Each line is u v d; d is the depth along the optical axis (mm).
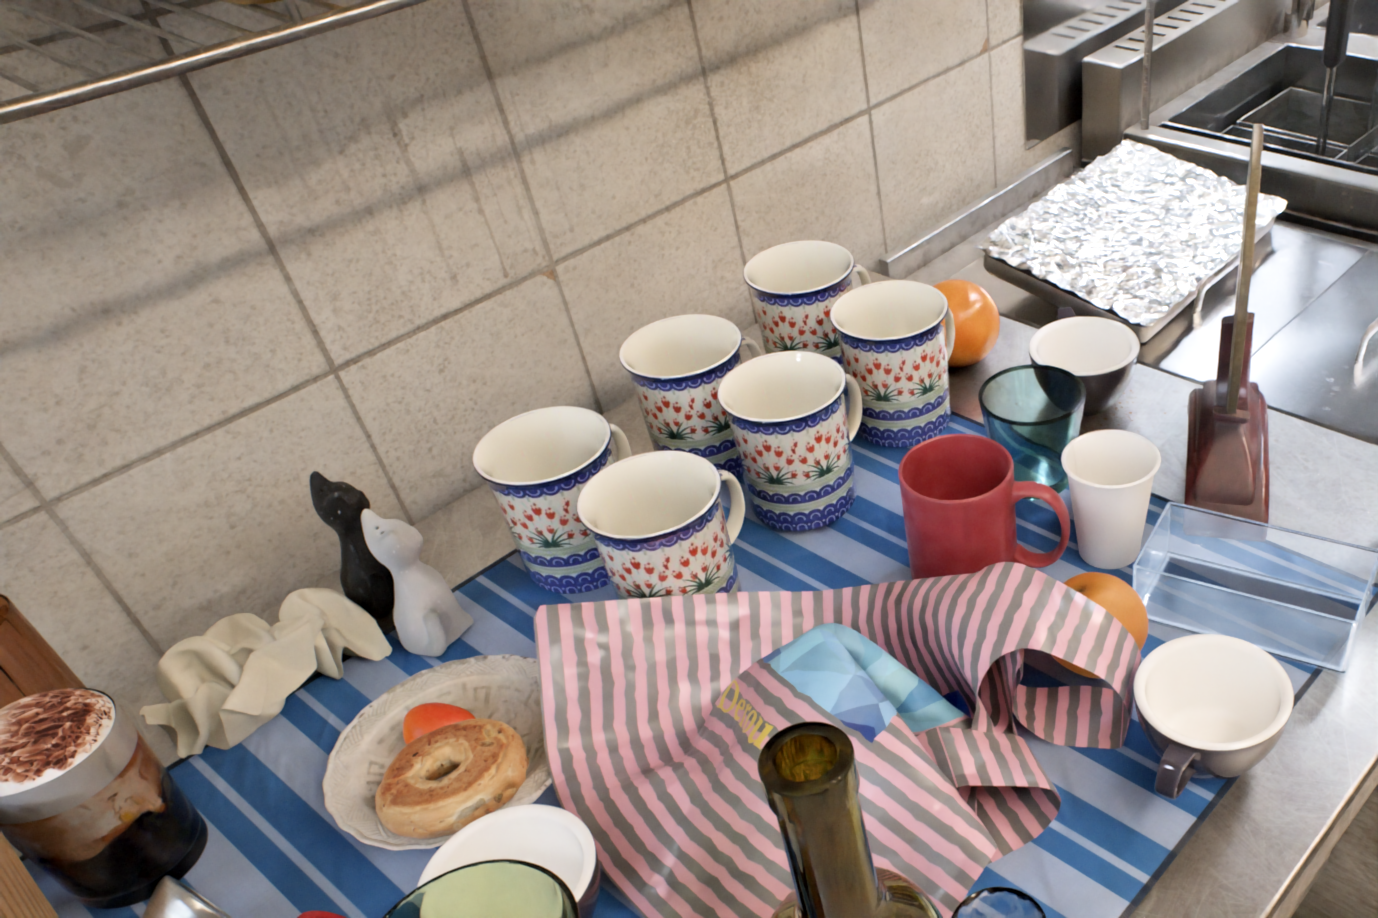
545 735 750
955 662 751
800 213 1223
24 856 756
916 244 1332
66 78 725
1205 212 1308
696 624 813
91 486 816
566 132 984
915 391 981
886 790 666
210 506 880
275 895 722
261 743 814
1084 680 812
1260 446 926
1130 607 779
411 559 824
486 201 953
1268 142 1581
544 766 752
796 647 704
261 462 895
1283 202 1336
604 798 716
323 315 889
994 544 844
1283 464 978
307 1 602
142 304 797
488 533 972
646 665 788
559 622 768
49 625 830
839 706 678
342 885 724
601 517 828
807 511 927
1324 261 1294
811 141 1196
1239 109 1628
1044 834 720
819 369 928
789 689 693
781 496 916
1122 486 826
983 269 1327
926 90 1298
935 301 992
